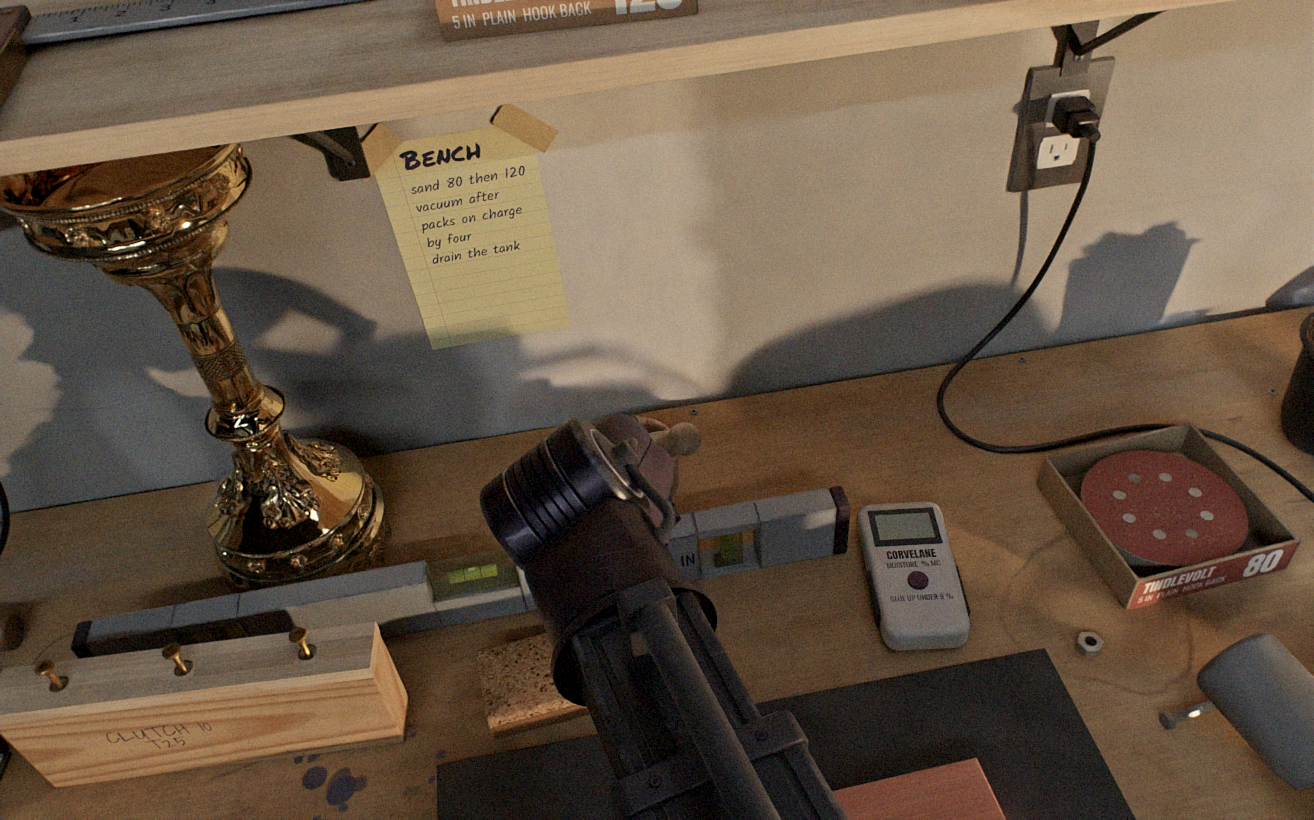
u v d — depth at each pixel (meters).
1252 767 0.689
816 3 0.544
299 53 0.551
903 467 0.913
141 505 0.955
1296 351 0.981
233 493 0.813
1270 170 0.921
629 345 0.949
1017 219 0.916
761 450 0.942
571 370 0.960
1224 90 0.857
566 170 0.818
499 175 0.812
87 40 0.589
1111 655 0.759
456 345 0.919
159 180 0.697
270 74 0.534
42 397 0.892
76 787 0.749
